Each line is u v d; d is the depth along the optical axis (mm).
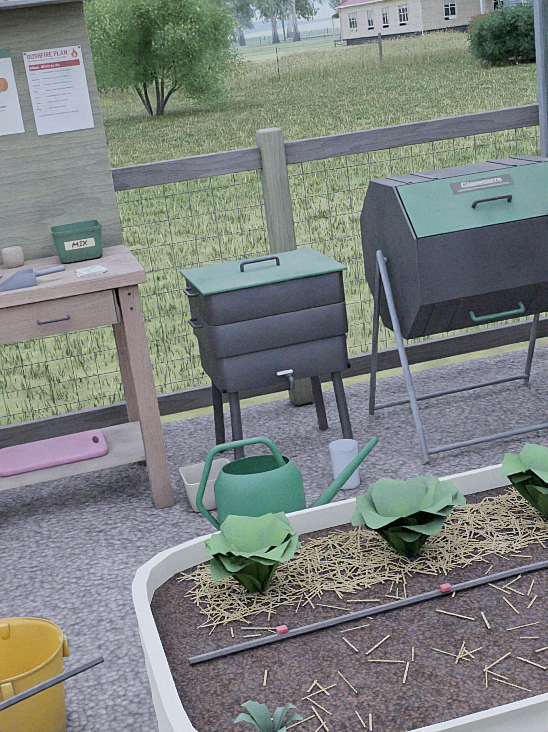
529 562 2142
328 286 3846
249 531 2177
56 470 3824
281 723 1675
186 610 2129
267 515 2188
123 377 4176
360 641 1944
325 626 1993
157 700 2011
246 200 10819
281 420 4584
